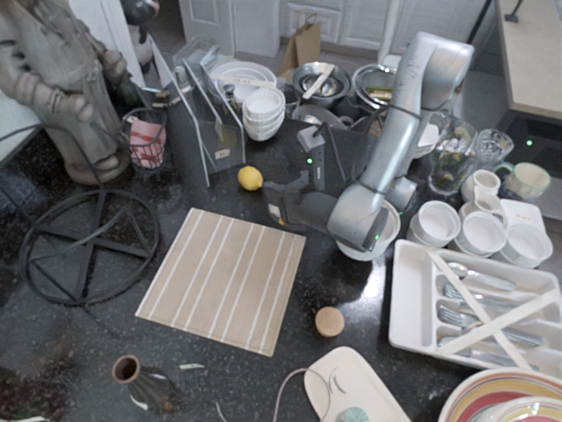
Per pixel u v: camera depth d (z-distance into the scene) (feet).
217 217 2.760
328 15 8.870
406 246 2.512
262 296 2.389
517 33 5.444
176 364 2.120
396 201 2.453
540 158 6.045
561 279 5.912
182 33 10.223
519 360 2.046
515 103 4.406
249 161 3.134
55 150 2.975
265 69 4.973
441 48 1.399
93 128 2.616
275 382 2.079
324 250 2.621
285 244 2.637
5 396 1.989
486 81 7.973
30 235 2.613
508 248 2.420
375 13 8.541
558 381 1.899
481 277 2.435
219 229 2.696
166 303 2.338
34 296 2.339
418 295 2.427
